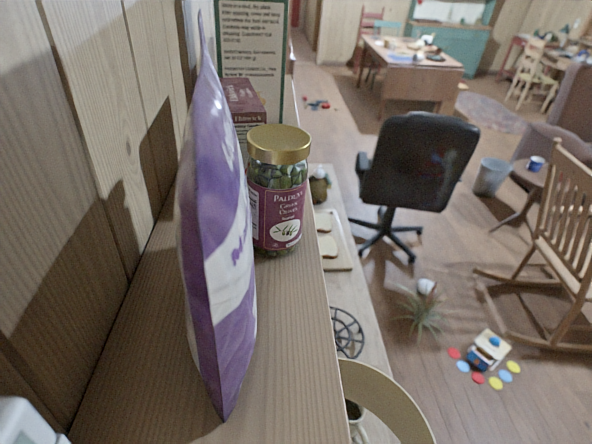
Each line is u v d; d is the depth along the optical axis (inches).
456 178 77.00
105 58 11.34
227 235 6.41
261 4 20.52
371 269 93.47
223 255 6.42
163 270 14.37
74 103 9.57
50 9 8.43
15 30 7.27
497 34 253.46
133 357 11.31
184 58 22.03
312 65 258.70
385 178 79.56
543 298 89.08
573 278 71.57
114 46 11.98
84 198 10.20
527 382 70.67
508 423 64.08
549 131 120.18
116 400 10.22
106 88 11.46
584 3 200.90
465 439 61.46
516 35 232.99
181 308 12.94
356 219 104.60
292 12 369.66
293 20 374.20
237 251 7.04
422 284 87.08
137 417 9.90
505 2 241.10
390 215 97.34
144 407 10.12
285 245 14.84
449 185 78.47
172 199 18.37
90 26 10.34
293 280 14.39
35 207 8.03
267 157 12.23
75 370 9.92
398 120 68.85
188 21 22.88
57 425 9.11
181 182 5.72
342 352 35.51
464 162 73.60
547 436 62.72
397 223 110.49
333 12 240.14
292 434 9.80
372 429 29.90
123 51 12.74
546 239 76.11
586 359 75.76
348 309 39.88
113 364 11.08
